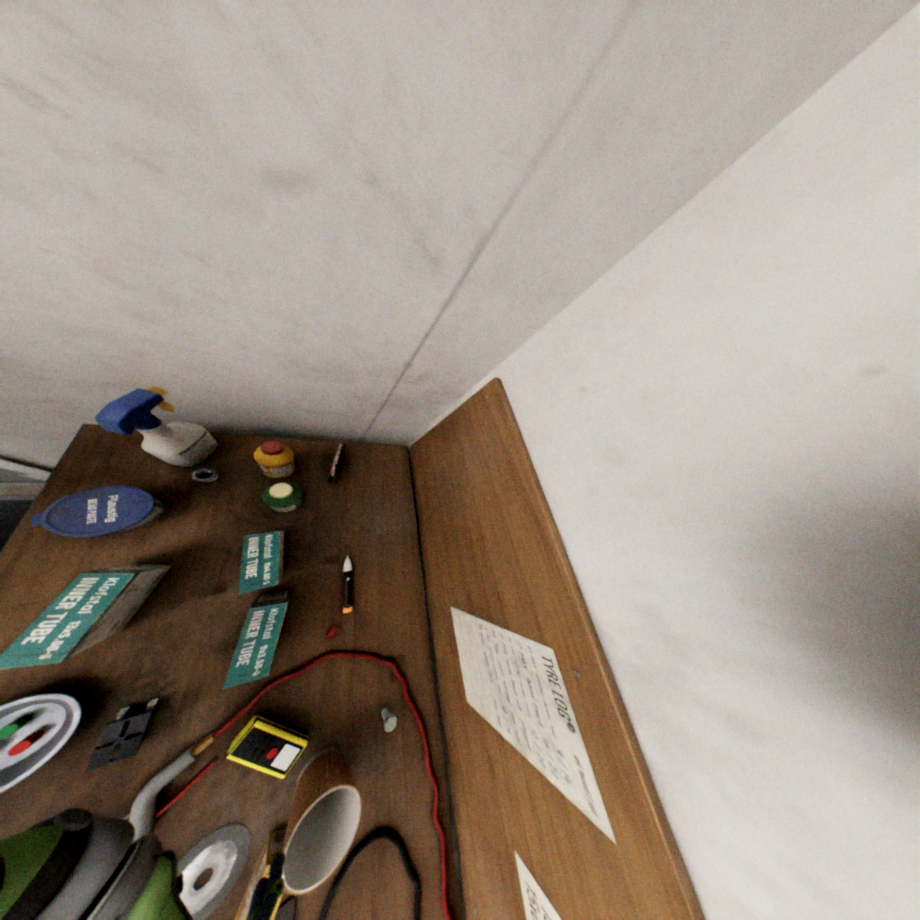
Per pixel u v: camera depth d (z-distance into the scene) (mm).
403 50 155
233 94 163
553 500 364
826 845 162
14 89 152
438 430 668
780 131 206
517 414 444
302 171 201
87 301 282
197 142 181
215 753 366
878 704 152
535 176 222
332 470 589
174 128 173
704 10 154
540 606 342
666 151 216
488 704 411
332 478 650
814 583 174
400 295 322
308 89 165
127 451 475
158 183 198
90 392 435
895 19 165
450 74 165
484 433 488
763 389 202
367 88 167
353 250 263
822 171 187
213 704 386
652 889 217
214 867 324
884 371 159
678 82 180
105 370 388
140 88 157
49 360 356
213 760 356
